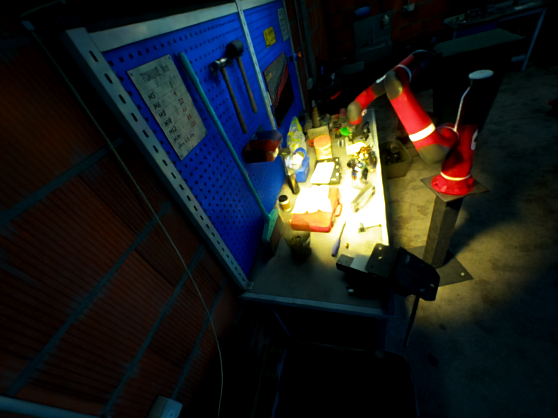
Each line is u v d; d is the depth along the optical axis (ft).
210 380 3.302
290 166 5.016
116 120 2.160
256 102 4.621
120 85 2.008
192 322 2.995
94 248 1.951
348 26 14.605
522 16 12.291
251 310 4.489
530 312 4.927
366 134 5.401
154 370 2.455
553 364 4.280
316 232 4.407
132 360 2.236
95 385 1.931
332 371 3.383
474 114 3.554
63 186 1.766
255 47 4.654
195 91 2.958
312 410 3.813
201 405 3.114
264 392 2.909
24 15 1.565
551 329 4.638
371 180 5.054
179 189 2.604
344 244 4.024
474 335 4.911
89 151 1.942
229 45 3.461
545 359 4.357
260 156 3.944
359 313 3.173
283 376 2.945
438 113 9.843
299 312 4.251
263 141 4.100
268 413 2.642
